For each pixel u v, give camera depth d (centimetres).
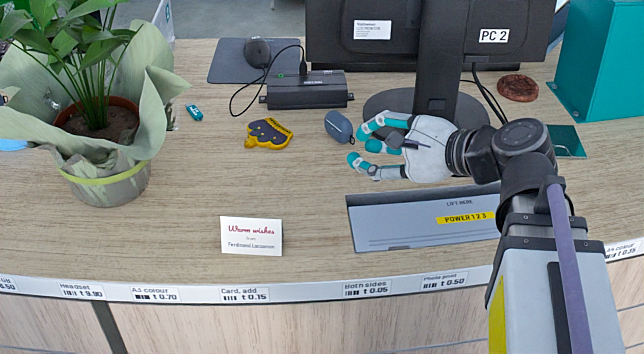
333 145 94.0
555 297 38.6
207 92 108.3
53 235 71.2
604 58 93.4
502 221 54.9
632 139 93.5
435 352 79.9
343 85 104.0
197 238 73.4
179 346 73.8
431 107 91.8
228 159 89.8
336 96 103.1
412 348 78.5
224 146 93.0
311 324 73.4
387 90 107.9
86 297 65.6
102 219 75.2
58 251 68.6
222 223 70.9
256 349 75.2
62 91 82.3
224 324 72.0
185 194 81.6
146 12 363.9
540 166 55.7
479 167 64.1
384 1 90.5
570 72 105.0
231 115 101.4
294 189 83.7
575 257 39.5
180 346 73.8
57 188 80.3
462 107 102.4
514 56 99.1
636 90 97.3
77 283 64.3
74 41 68.9
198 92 108.2
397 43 93.9
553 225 43.6
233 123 99.2
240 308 70.6
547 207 48.8
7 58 81.8
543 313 37.6
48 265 66.0
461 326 77.3
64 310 69.1
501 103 105.8
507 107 104.5
